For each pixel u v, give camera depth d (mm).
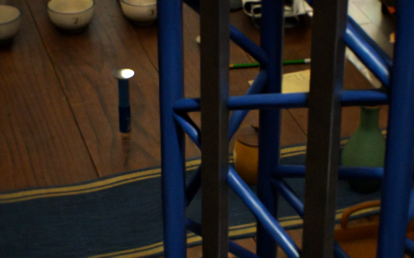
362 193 1814
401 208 366
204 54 412
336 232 1690
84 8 2342
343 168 464
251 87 477
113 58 2216
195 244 1702
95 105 2061
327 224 392
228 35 404
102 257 1676
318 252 399
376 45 429
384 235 372
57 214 1771
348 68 2175
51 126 1999
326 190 385
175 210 470
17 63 2201
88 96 2089
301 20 2355
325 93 369
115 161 1901
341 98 369
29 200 1803
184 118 444
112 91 2105
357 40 356
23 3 2435
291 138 1960
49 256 1679
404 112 348
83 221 1754
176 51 434
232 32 452
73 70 2175
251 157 1806
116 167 1885
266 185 503
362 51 355
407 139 353
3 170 1880
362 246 1687
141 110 2044
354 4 4196
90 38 2291
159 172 1869
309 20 2355
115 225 1745
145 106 2057
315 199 391
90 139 1961
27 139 1962
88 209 1782
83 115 2031
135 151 1927
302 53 2229
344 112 2034
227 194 437
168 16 426
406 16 333
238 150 1818
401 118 349
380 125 1995
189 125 443
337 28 355
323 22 358
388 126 354
